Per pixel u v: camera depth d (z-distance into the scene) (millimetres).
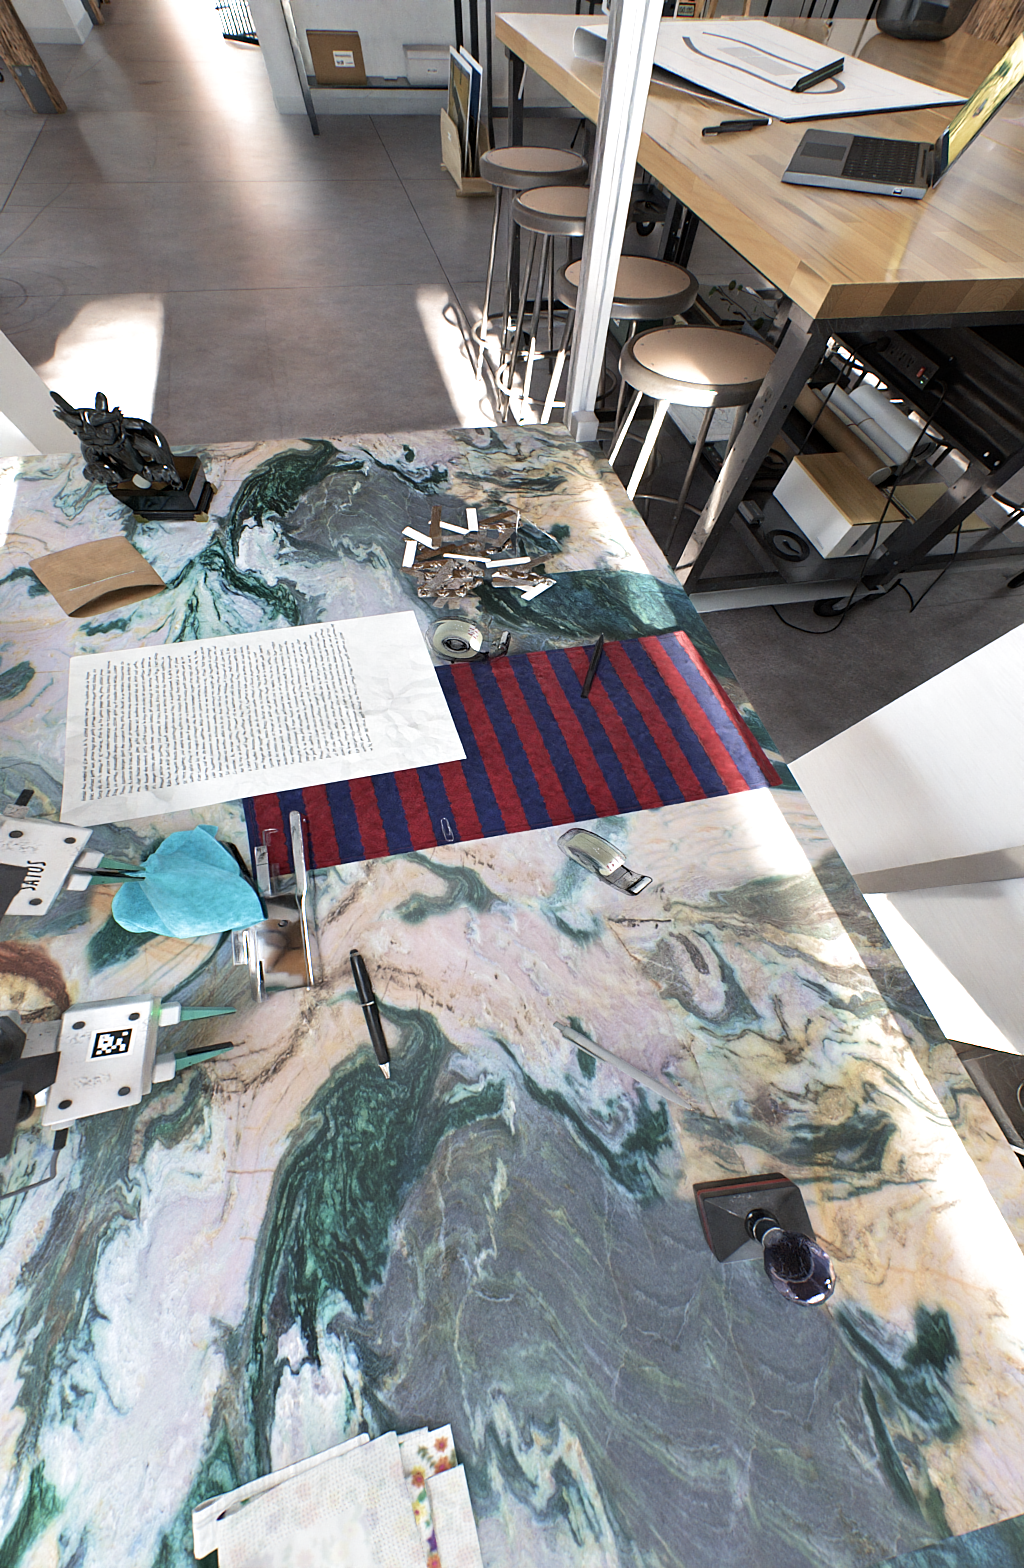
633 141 545
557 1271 364
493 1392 335
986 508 2005
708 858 512
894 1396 340
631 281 1204
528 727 573
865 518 1357
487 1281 360
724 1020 444
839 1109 416
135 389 2199
